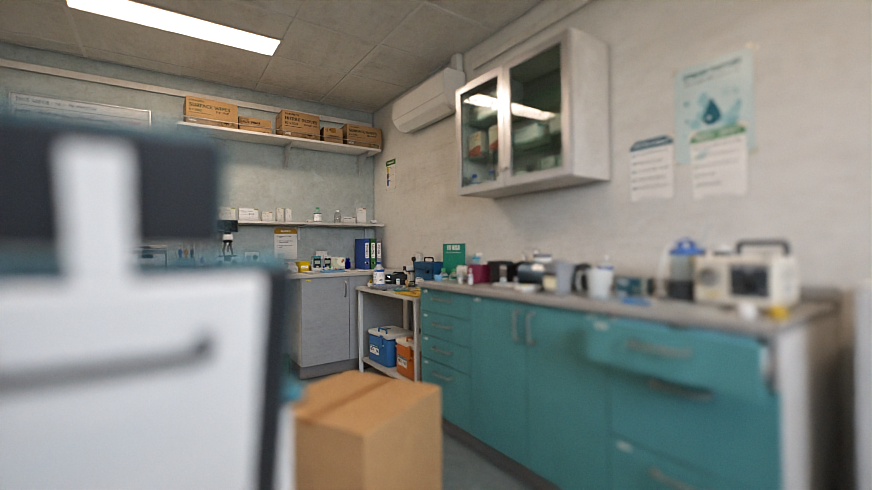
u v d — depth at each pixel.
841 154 1.376
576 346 1.581
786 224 1.499
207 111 3.308
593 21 2.165
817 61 1.425
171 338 0.597
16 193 0.484
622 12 2.028
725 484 1.163
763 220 1.557
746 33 1.598
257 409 0.740
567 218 2.314
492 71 2.358
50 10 2.498
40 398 0.533
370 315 3.726
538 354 1.742
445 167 3.315
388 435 1.390
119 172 0.511
